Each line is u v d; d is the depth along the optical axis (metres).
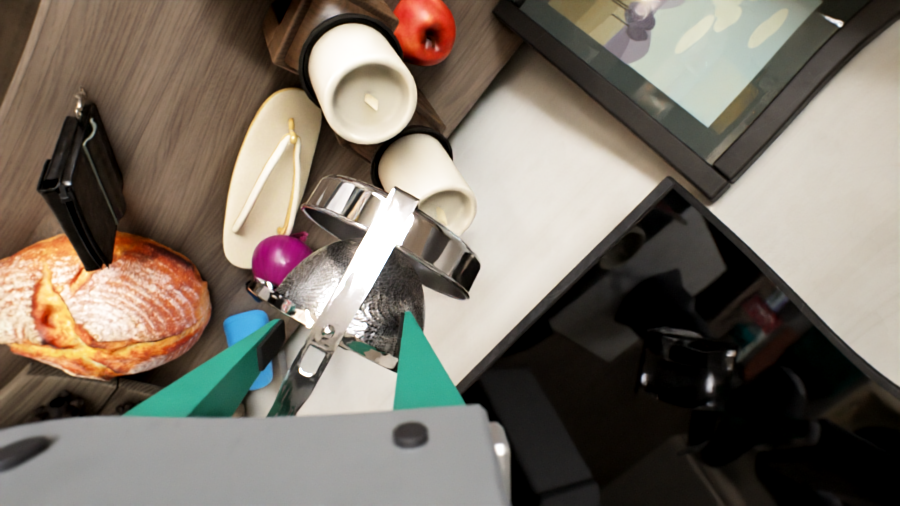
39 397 0.603
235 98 0.517
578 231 0.515
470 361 0.564
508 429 0.431
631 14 0.482
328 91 0.334
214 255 0.634
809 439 0.278
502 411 0.441
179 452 0.079
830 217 0.358
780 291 0.317
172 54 0.461
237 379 0.162
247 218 0.585
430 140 0.457
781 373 0.301
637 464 0.348
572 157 0.550
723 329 0.336
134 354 0.540
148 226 0.568
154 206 0.555
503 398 0.444
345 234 0.287
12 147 0.450
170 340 0.576
